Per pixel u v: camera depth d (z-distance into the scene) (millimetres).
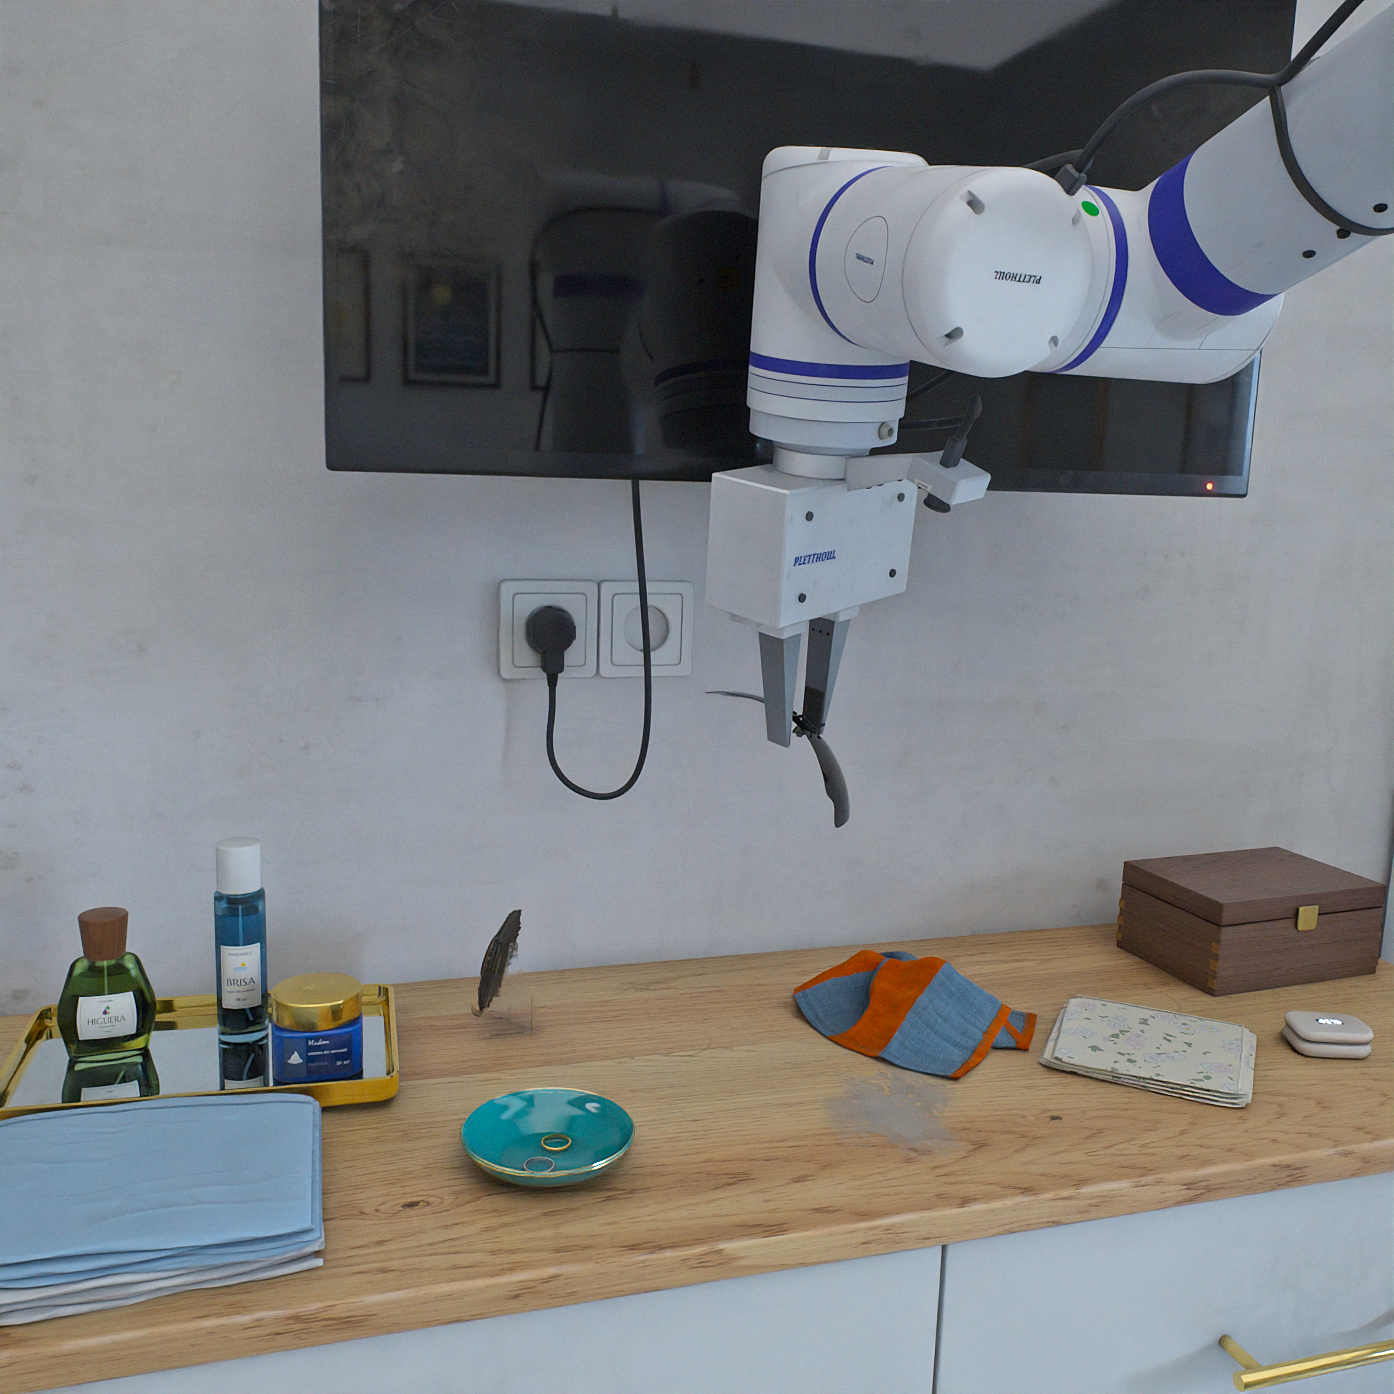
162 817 1045
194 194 977
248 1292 692
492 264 858
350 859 1096
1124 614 1282
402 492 1058
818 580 826
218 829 1060
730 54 881
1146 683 1303
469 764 1112
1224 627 1320
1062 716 1280
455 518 1074
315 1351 699
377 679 1077
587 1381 752
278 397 1019
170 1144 776
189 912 1064
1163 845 1343
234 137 979
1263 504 1309
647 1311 756
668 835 1178
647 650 1050
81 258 962
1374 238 617
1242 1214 880
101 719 1019
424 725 1095
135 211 968
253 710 1052
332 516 1045
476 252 854
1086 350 705
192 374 998
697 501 1133
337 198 824
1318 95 581
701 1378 774
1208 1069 968
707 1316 768
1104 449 1018
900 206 658
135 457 995
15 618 989
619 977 1138
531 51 843
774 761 1197
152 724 1031
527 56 843
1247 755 1355
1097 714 1292
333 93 813
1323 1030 1020
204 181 978
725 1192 803
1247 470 1061
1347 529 1345
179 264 982
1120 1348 868
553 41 846
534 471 890
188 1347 666
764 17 884
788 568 800
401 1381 717
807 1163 840
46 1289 661
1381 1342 888
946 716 1242
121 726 1025
